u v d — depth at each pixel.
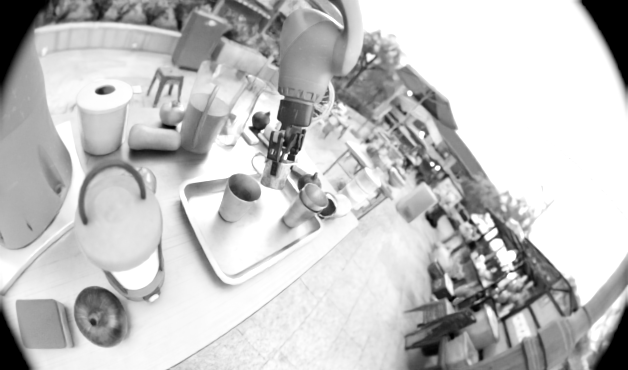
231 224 0.363
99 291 0.100
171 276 0.223
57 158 0.092
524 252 1.526
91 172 0.058
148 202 0.122
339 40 0.244
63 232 0.102
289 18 0.248
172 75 1.154
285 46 0.273
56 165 0.091
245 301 0.282
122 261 0.085
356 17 0.210
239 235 0.360
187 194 0.322
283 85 0.313
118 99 0.185
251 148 0.571
